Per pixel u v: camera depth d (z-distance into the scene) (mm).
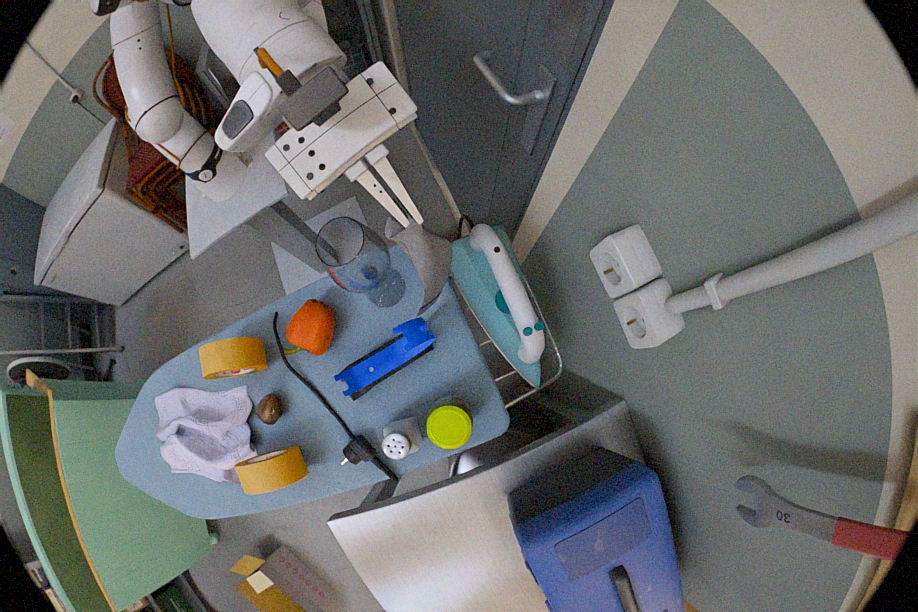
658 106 208
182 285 1453
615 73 232
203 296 1441
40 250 615
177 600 869
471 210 1243
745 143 144
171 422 461
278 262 1457
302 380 505
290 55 167
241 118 185
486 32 449
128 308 1429
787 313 156
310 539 1224
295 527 1234
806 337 140
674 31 142
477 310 521
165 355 1380
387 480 706
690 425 331
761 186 147
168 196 1132
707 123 169
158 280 1461
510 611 432
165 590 844
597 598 285
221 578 1124
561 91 372
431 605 436
